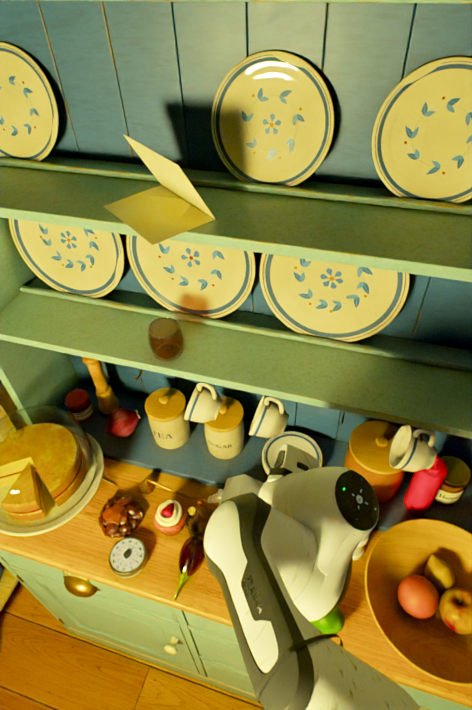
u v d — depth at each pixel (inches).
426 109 24.73
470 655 33.50
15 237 39.37
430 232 24.80
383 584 36.95
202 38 25.99
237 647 44.32
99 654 65.42
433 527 38.78
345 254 23.74
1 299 40.13
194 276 36.82
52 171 32.11
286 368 34.24
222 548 20.16
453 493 40.09
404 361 34.32
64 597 52.38
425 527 38.85
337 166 28.60
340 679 14.23
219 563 20.01
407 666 34.18
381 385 32.76
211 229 25.82
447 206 25.91
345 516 21.14
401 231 24.97
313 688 14.12
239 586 18.21
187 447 47.25
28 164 32.32
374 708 13.52
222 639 44.00
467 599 34.44
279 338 36.55
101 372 46.91
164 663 61.74
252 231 25.52
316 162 27.33
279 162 28.25
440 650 34.05
